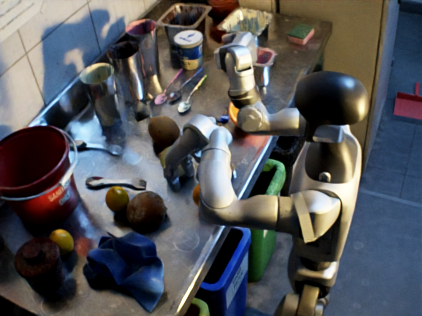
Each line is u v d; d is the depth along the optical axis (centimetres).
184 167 118.1
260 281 209.7
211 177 93.6
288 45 175.2
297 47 173.8
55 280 108.7
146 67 165.7
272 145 142.6
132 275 107.7
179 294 107.6
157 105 156.6
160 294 105.5
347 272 208.4
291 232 92.9
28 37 130.7
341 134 97.0
